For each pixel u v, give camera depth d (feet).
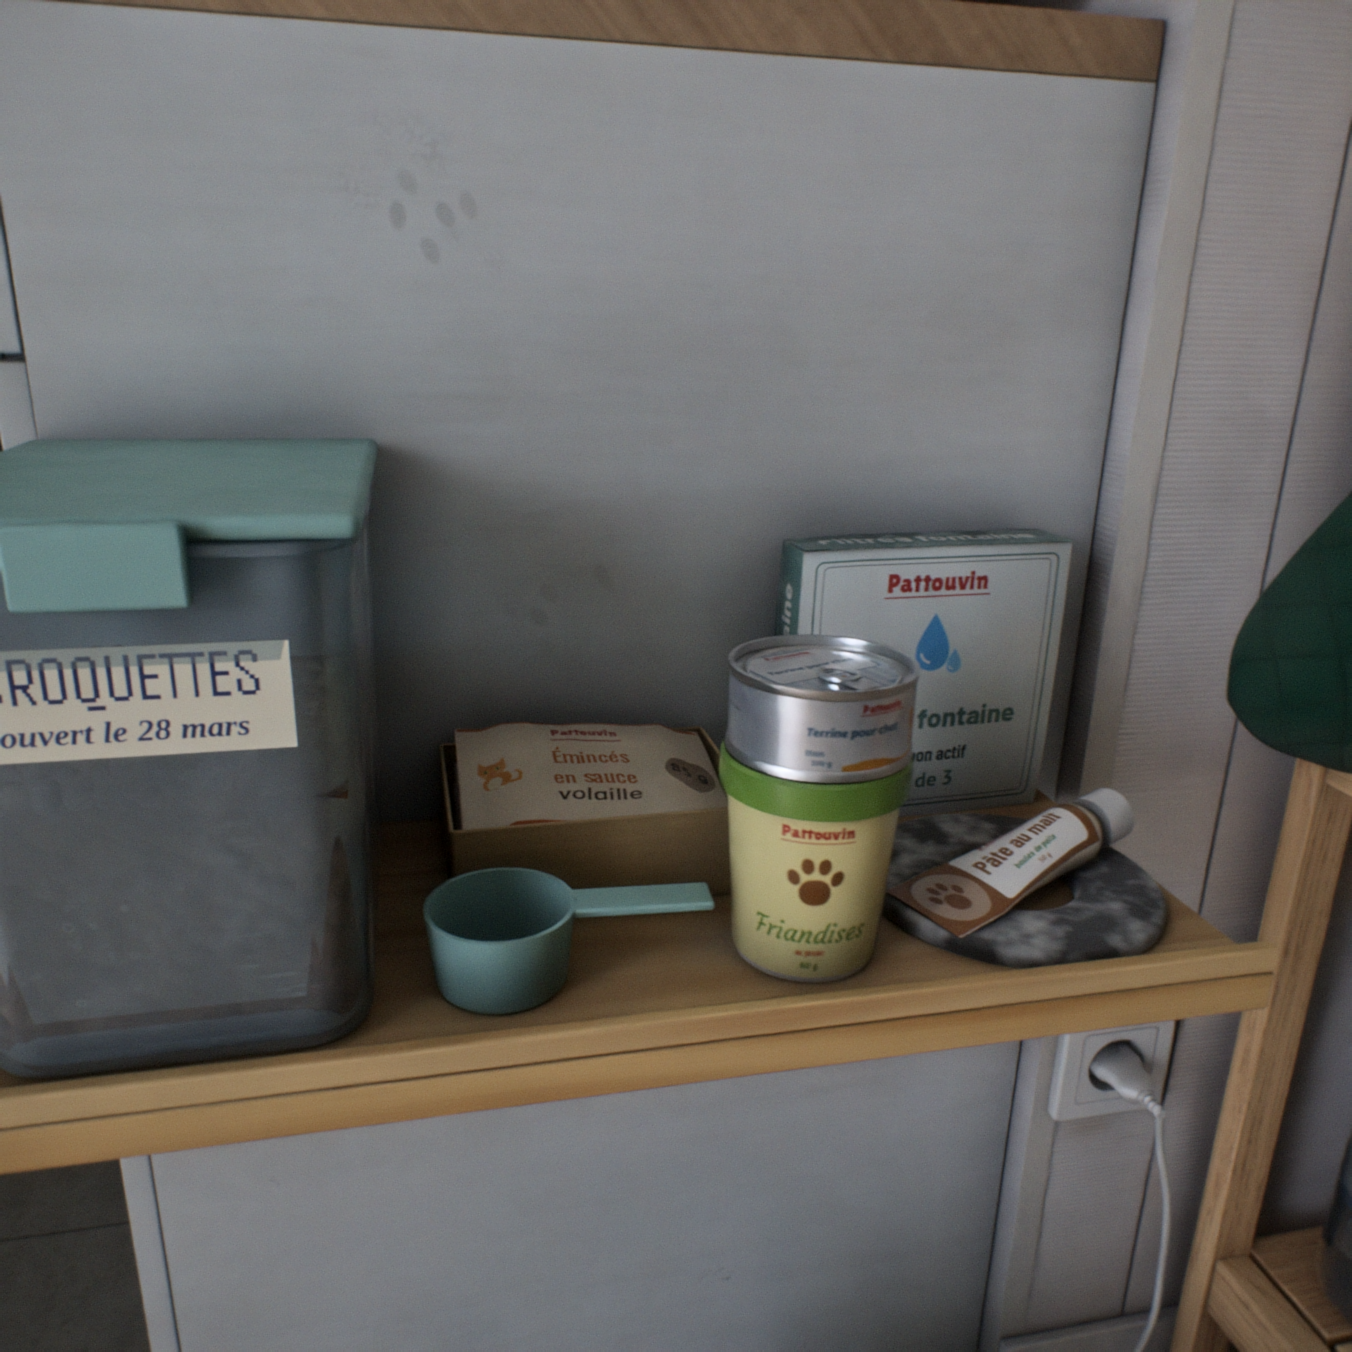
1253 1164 2.434
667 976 1.500
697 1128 2.300
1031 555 1.885
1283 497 2.054
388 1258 2.231
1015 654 1.935
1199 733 2.181
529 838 1.599
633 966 1.521
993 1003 1.445
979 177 1.814
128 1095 1.217
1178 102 1.792
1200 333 1.914
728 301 1.788
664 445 1.838
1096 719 2.111
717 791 1.798
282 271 1.634
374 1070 1.274
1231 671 1.862
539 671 1.914
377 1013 1.409
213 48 1.529
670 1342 2.471
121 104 1.526
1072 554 2.071
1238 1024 2.454
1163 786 2.202
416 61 1.587
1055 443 1.992
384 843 1.848
